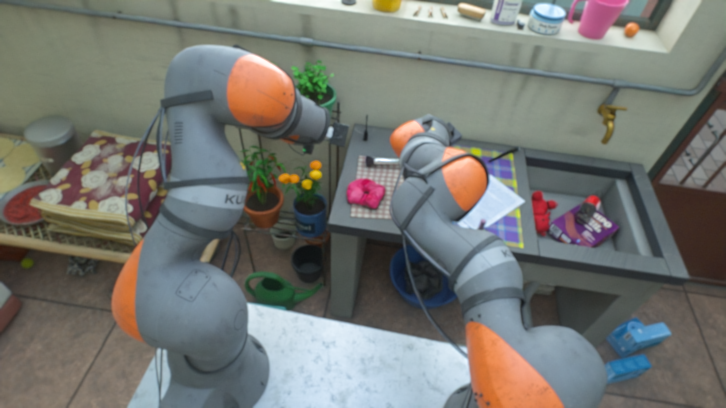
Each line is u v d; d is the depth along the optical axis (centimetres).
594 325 177.5
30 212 177.1
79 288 203.5
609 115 150.8
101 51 172.6
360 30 151.4
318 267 219.4
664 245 148.1
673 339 206.9
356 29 151.3
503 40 147.0
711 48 139.5
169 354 92.9
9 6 163.5
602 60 147.3
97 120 200.7
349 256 165.6
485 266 82.2
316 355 115.1
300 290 210.7
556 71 152.4
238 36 159.5
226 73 73.6
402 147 126.9
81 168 173.4
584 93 157.1
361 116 178.3
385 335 120.1
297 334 118.6
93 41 169.7
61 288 202.9
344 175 159.9
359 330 120.5
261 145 192.3
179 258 78.9
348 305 193.6
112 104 192.3
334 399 108.0
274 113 77.9
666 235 151.1
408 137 126.7
